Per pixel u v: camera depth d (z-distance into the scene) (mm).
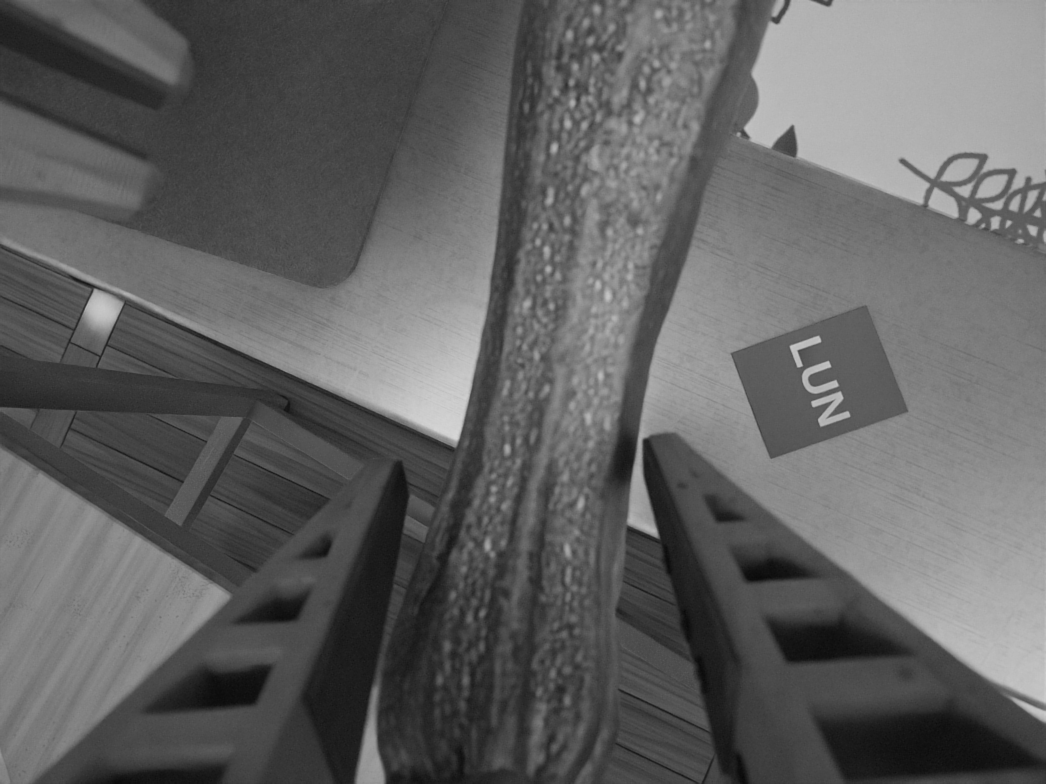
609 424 87
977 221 229
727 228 238
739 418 234
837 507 230
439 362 245
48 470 459
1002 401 227
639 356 91
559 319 85
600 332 86
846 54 236
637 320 87
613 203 84
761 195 238
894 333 232
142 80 55
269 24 254
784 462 232
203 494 1054
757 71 239
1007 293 229
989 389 228
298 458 1173
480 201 247
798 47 238
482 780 72
